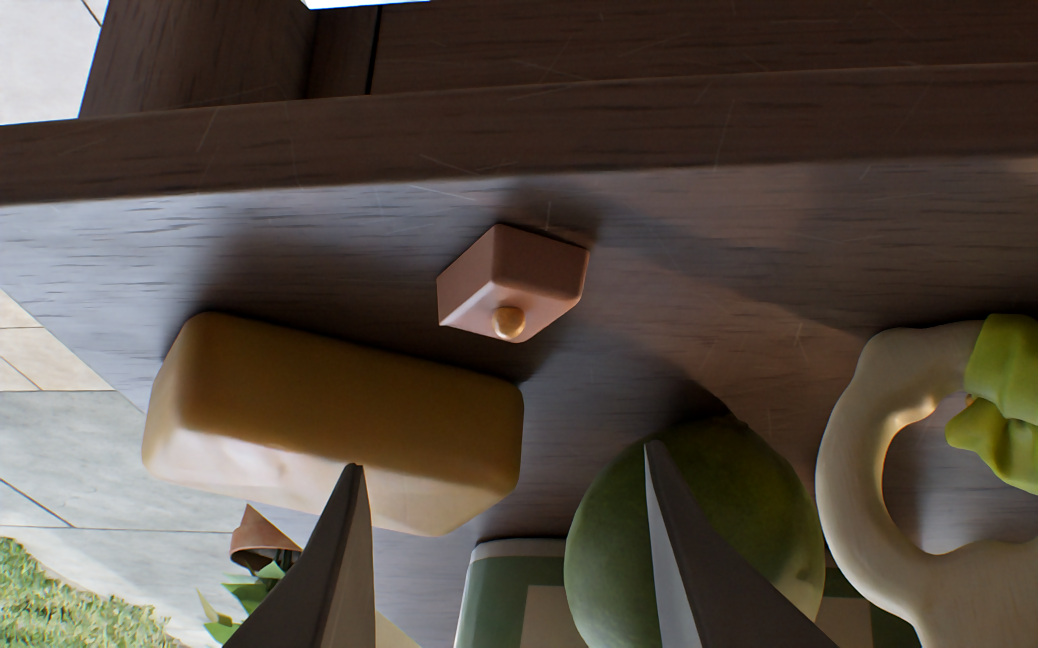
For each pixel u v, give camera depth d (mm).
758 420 387
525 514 477
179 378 334
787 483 367
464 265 306
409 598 597
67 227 310
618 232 296
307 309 341
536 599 486
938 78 268
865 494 310
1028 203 273
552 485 448
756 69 322
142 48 343
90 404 2667
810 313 325
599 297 324
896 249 294
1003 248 291
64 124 306
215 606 4161
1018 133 259
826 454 318
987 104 263
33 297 345
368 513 237
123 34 347
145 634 4521
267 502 378
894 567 299
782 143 268
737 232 293
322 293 332
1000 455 330
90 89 341
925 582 295
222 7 344
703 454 363
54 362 2484
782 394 369
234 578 2780
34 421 2782
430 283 324
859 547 304
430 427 351
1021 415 309
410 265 316
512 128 282
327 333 353
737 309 325
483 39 341
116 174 297
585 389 374
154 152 297
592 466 429
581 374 365
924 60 314
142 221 305
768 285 313
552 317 307
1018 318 311
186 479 366
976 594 289
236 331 339
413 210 293
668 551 211
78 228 310
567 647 476
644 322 335
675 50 328
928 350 318
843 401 322
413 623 640
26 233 313
